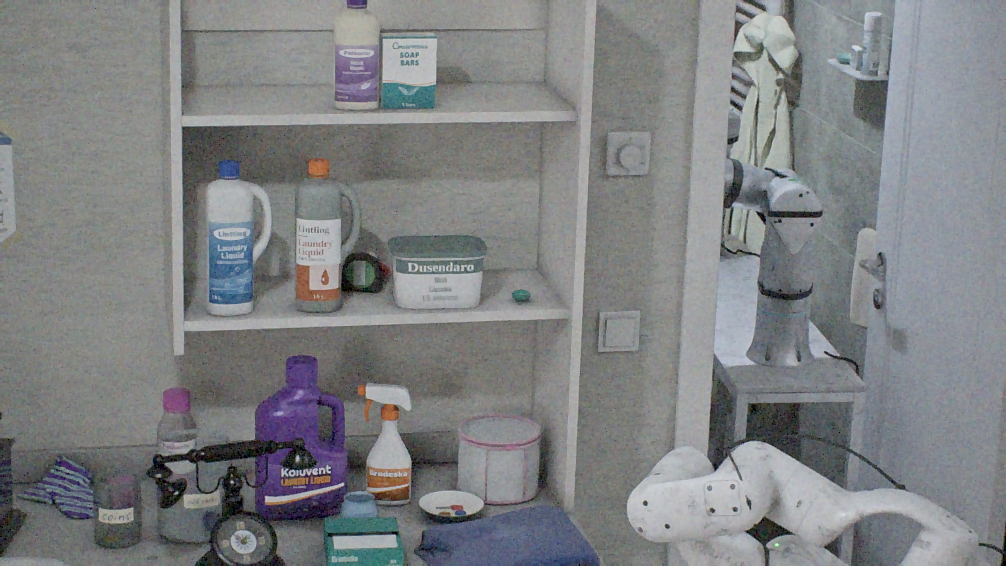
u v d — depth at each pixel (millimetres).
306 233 3711
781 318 4854
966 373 4691
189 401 3874
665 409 4219
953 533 2692
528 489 4003
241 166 3896
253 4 3801
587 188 3738
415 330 4059
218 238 3674
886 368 5129
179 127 3584
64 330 3913
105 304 3916
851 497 2747
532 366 4132
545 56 3949
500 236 4042
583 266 3778
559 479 3936
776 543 2902
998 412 4541
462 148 3976
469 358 4099
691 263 4125
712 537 2841
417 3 3864
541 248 4026
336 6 3834
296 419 3780
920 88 4883
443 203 3999
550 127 3926
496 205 4022
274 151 3901
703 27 3992
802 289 4843
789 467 2766
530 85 3931
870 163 5488
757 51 6008
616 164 4032
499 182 4010
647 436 4228
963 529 2702
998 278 4521
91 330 3924
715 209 4103
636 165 4027
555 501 3962
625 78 4004
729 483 2716
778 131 5995
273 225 3941
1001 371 4521
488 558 3618
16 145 3798
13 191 3819
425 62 3680
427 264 3770
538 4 3913
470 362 4102
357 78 3644
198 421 4019
